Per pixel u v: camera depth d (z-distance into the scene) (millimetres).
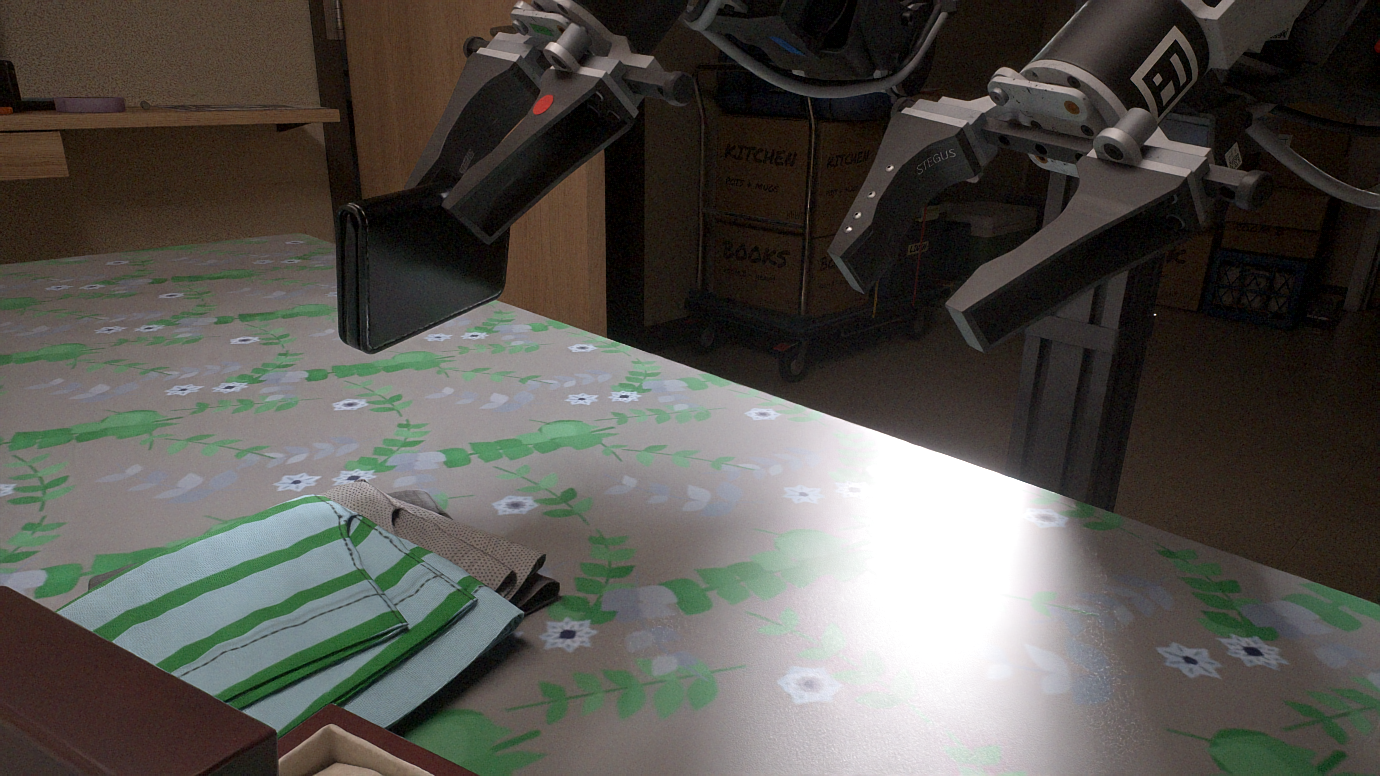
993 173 4553
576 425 484
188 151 1956
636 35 400
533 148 388
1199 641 310
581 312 1688
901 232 399
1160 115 352
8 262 1781
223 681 249
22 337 615
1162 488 2176
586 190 1597
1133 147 311
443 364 578
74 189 1827
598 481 420
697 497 406
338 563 298
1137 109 316
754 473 431
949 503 405
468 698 275
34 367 557
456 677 284
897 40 556
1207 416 2644
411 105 1962
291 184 2127
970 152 390
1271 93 399
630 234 2908
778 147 2763
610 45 393
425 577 298
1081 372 604
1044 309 330
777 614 320
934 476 432
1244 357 3210
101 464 427
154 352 589
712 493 410
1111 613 325
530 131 373
